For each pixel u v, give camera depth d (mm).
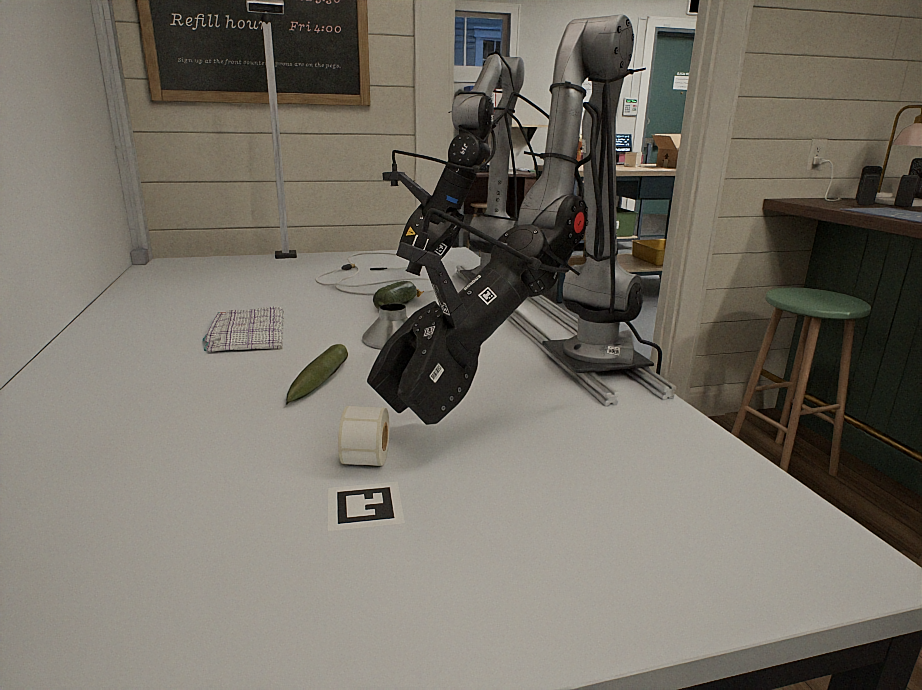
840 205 2154
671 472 696
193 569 534
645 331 3685
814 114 2253
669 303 2432
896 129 2360
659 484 672
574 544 574
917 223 1767
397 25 1819
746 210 2324
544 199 756
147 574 527
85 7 1409
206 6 1679
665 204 6681
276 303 1311
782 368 2638
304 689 423
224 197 1868
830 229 2366
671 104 6305
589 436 773
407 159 1959
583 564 548
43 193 1087
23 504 619
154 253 1875
